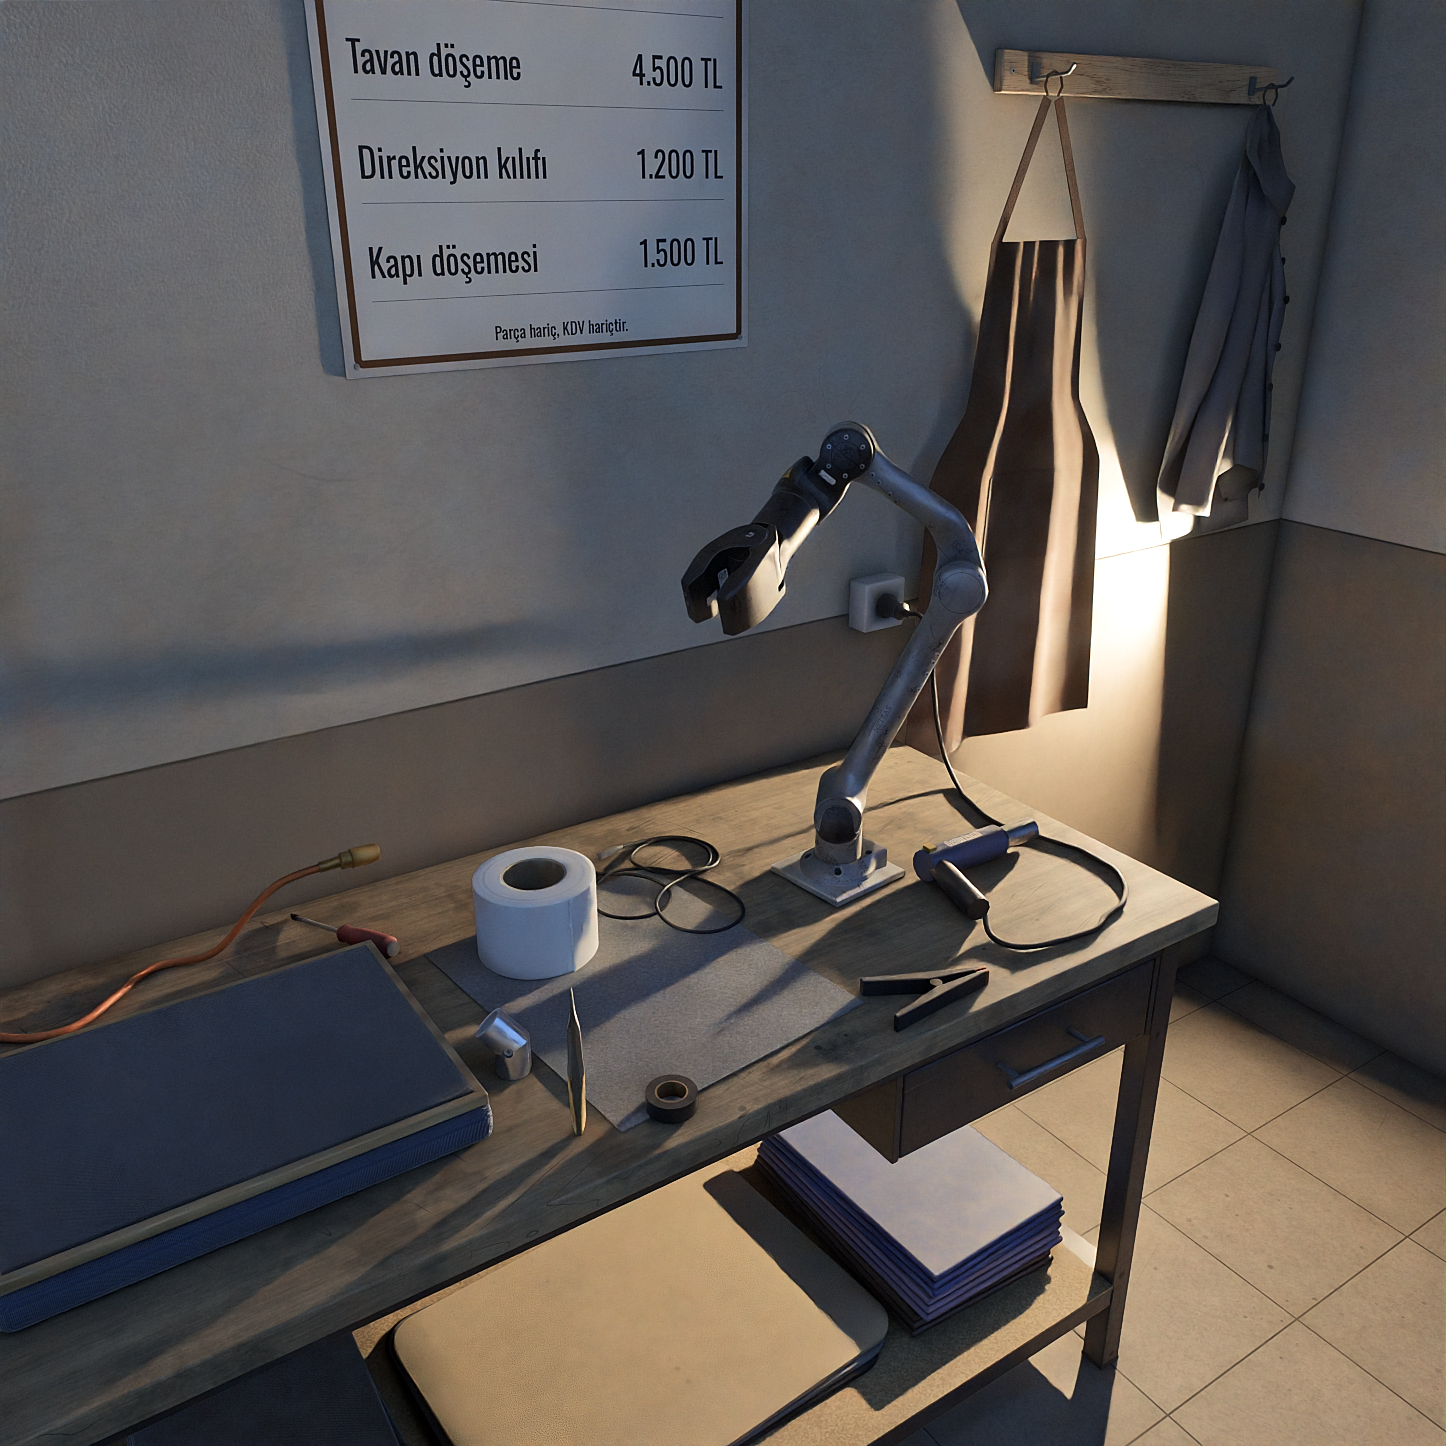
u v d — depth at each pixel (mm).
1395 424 2523
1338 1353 2099
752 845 1914
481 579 1773
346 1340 1742
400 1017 1423
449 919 1724
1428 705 2589
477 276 1634
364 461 1631
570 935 1583
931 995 1519
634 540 1889
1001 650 2327
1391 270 2466
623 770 2011
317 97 1466
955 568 1609
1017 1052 1654
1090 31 2060
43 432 1422
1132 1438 1958
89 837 1589
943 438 2162
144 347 1451
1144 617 2619
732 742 2116
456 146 1568
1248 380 2410
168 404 1483
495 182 1609
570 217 1677
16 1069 1342
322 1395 1662
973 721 2362
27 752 1518
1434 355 2433
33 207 1351
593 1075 1416
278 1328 1109
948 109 1956
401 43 1497
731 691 2081
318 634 1669
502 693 1848
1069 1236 2101
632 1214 2116
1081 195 2161
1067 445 2254
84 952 1631
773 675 2120
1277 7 2277
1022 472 2213
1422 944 2711
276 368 1537
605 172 1684
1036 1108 2660
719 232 1804
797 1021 1506
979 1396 2028
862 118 1877
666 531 1915
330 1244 1194
